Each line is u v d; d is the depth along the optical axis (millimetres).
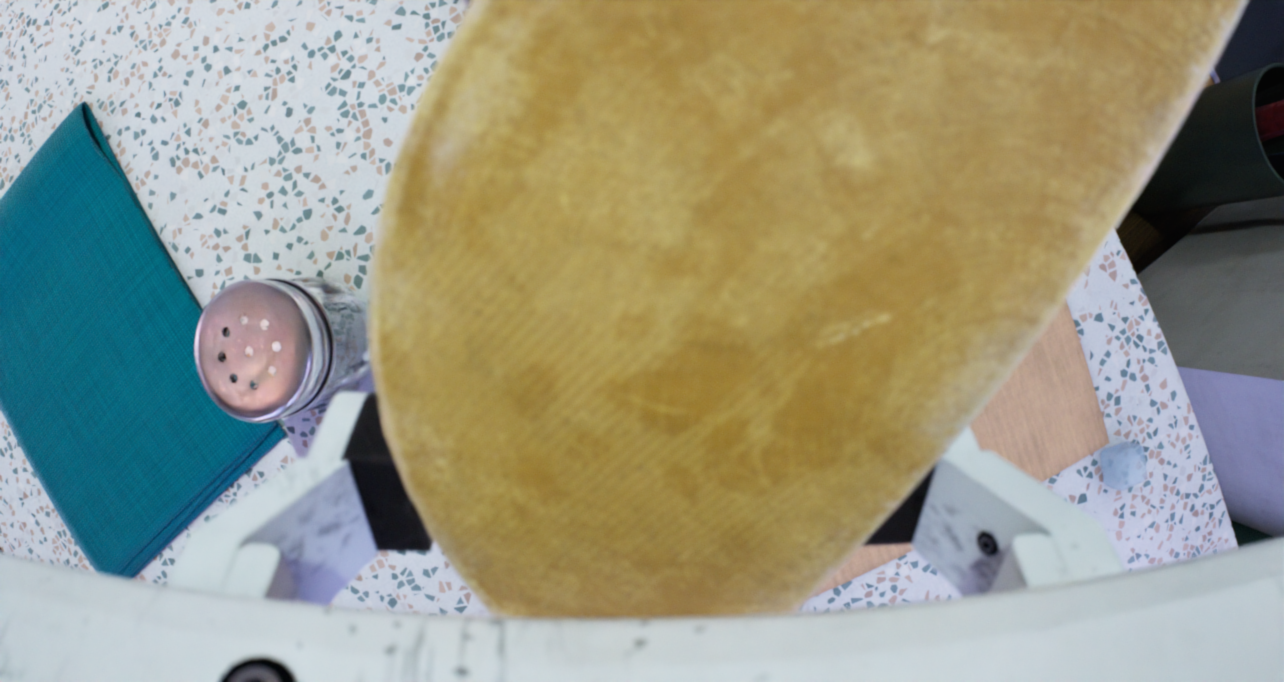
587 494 91
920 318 79
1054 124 70
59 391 424
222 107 430
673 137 73
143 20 426
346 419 105
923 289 78
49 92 425
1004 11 66
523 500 92
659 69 70
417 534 106
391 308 82
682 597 98
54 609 61
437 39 432
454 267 79
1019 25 66
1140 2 64
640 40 69
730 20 68
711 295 79
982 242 76
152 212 431
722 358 82
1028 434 443
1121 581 69
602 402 85
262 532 86
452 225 77
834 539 93
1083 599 68
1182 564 70
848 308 79
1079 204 73
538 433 87
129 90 427
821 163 73
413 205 77
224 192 432
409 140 74
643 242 77
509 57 70
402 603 442
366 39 431
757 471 88
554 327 81
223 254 433
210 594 68
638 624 69
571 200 75
